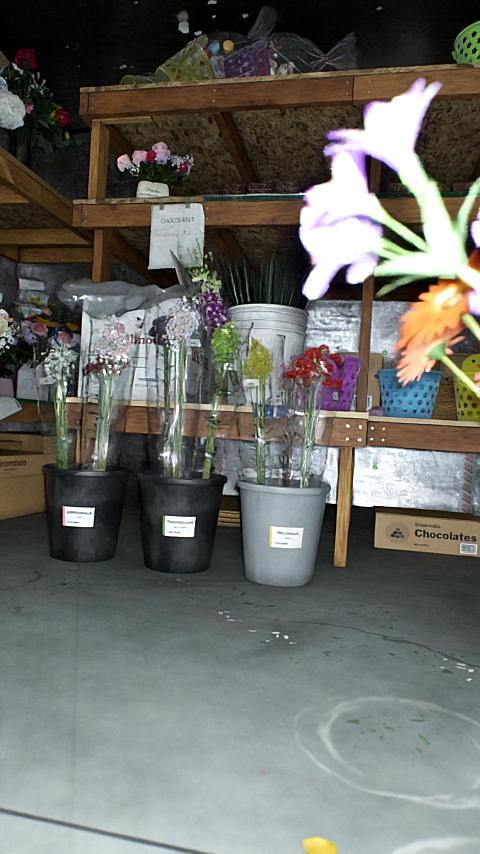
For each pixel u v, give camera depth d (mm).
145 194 2380
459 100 2258
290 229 2506
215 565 1765
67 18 2758
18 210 3101
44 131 2786
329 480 3425
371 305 2157
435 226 311
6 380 3531
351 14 2765
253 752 769
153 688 934
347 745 800
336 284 3385
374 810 665
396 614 1393
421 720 881
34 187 2683
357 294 3239
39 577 1524
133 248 2896
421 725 867
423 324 455
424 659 1123
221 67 2433
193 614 1304
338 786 706
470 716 904
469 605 1504
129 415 1955
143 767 721
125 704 877
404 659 1117
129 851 580
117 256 2763
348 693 958
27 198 2673
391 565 1907
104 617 1250
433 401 2168
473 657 1148
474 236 2456
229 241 2551
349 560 1943
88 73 3182
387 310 3367
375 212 322
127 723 822
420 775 739
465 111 2332
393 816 657
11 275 3809
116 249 2702
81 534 1690
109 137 2563
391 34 2911
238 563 1808
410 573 1812
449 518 2144
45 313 3760
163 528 1631
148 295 3668
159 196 2392
